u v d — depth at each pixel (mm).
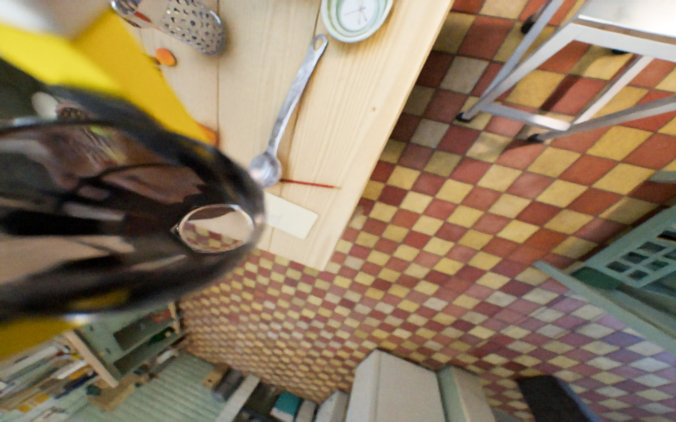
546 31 667
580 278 880
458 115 807
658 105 409
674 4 262
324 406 2532
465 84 787
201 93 346
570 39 325
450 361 1617
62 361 1997
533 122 644
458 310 1341
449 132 877
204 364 3303
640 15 273
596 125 543
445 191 1000
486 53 730
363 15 235
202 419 2684
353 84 278
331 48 265
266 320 2134
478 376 1608
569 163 814
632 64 541
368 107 286
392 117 284
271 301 1928
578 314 1116
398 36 241
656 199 792
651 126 703
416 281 1322
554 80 715
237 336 2545
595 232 905
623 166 773
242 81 317
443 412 1403
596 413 1445
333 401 2285
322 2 229
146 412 2613
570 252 974
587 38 316
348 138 314
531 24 641
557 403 1243
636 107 452
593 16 284
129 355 2415
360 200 1153
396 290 1410
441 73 791
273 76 301
